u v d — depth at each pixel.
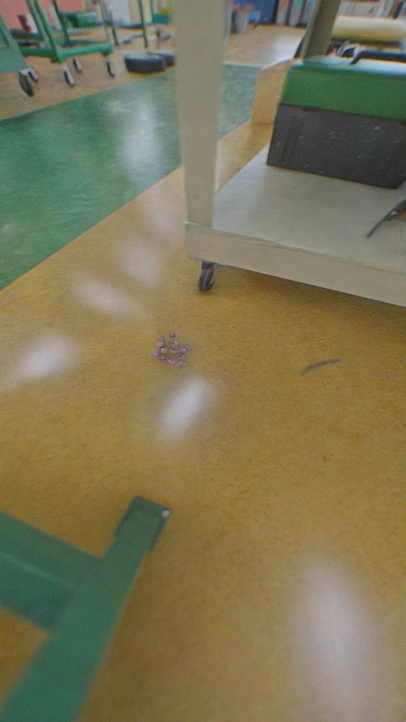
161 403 0.465
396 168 0.481
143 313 0.591
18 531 0.237
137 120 1.421
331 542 0.355
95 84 1.894
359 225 0.438
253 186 0.512
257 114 1.429
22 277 0.650
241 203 0.470
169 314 0.591
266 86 1.302
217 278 0.670
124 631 0.300
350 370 0.518
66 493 0.379
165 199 0.908
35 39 2.186
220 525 0.362
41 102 1.575
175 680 0.280
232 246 0.444
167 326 0.570
